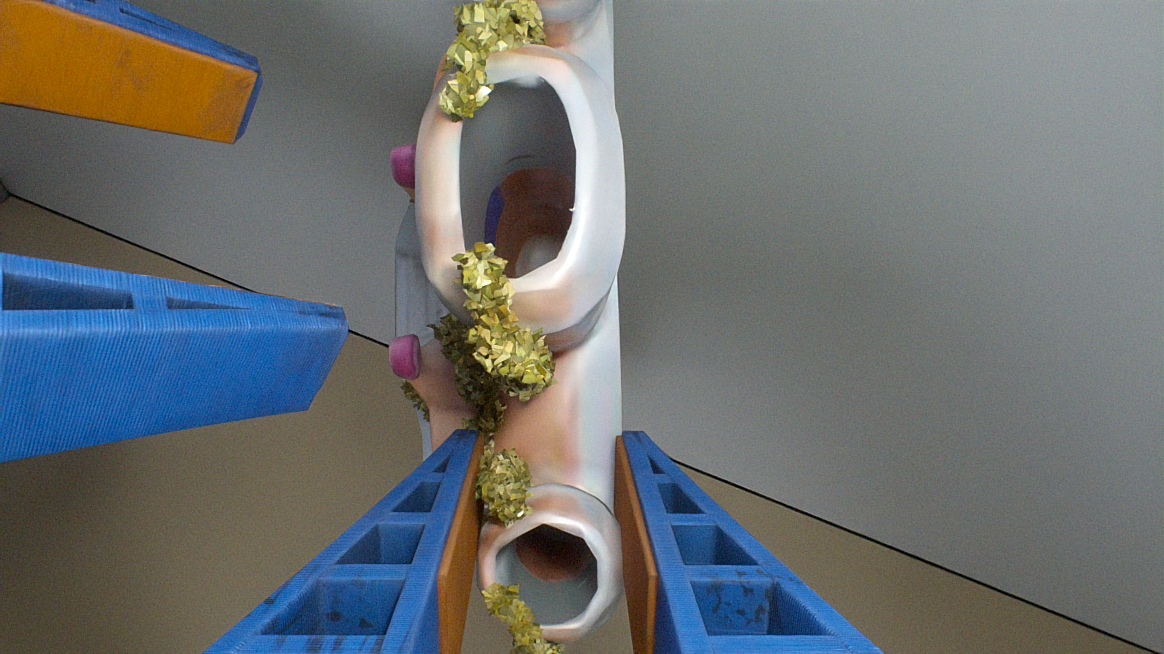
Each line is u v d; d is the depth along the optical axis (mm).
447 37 269
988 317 271
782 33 224
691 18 231
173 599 361
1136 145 209
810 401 341
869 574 395
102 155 410
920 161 237
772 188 265
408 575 90
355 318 437
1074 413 289
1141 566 340
